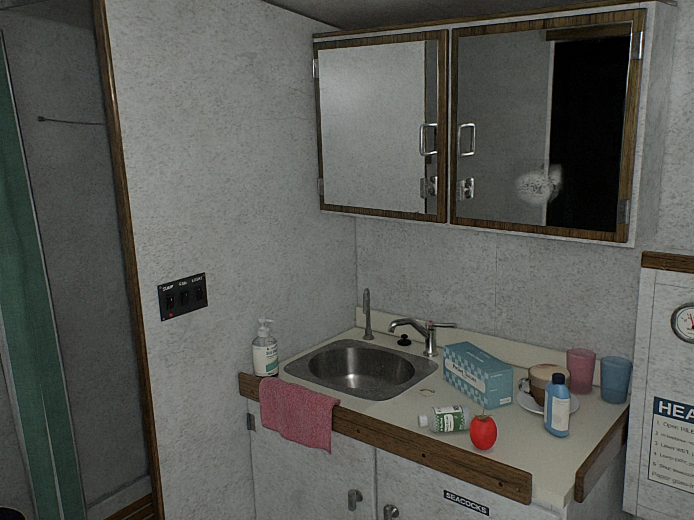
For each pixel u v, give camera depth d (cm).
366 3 163.8
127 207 142.4
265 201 175.4
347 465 158.1
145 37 141.0
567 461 134.1
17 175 189.9
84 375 237.6
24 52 206.9
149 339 151.8
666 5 132.7
